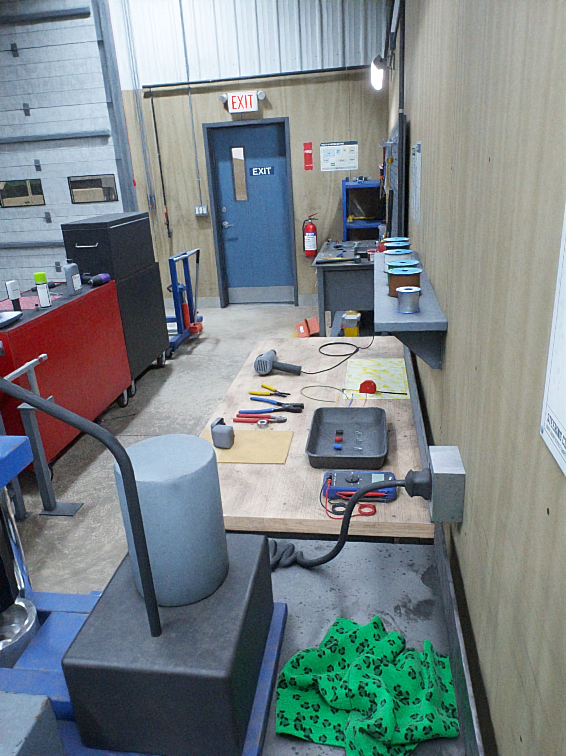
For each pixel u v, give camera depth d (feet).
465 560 3.336
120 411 14.281
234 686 2.479
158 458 2.703
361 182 19.223
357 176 21.285
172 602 2.754
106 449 12.364
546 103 1.744
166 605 2.768
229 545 3.206
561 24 1.603
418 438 5.512
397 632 3.384
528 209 1.951
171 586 2.720
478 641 2.924
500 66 2.375
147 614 2.574
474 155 2.995
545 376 1.763
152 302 16.081
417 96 6.877
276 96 20.716
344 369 7.640
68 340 11.536
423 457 4.953
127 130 21.934
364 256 15.858
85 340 12.215
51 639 3.175
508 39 2.232
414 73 7.370
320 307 15.712
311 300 23.266
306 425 6.100
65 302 11.642
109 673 2.493
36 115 22.060
